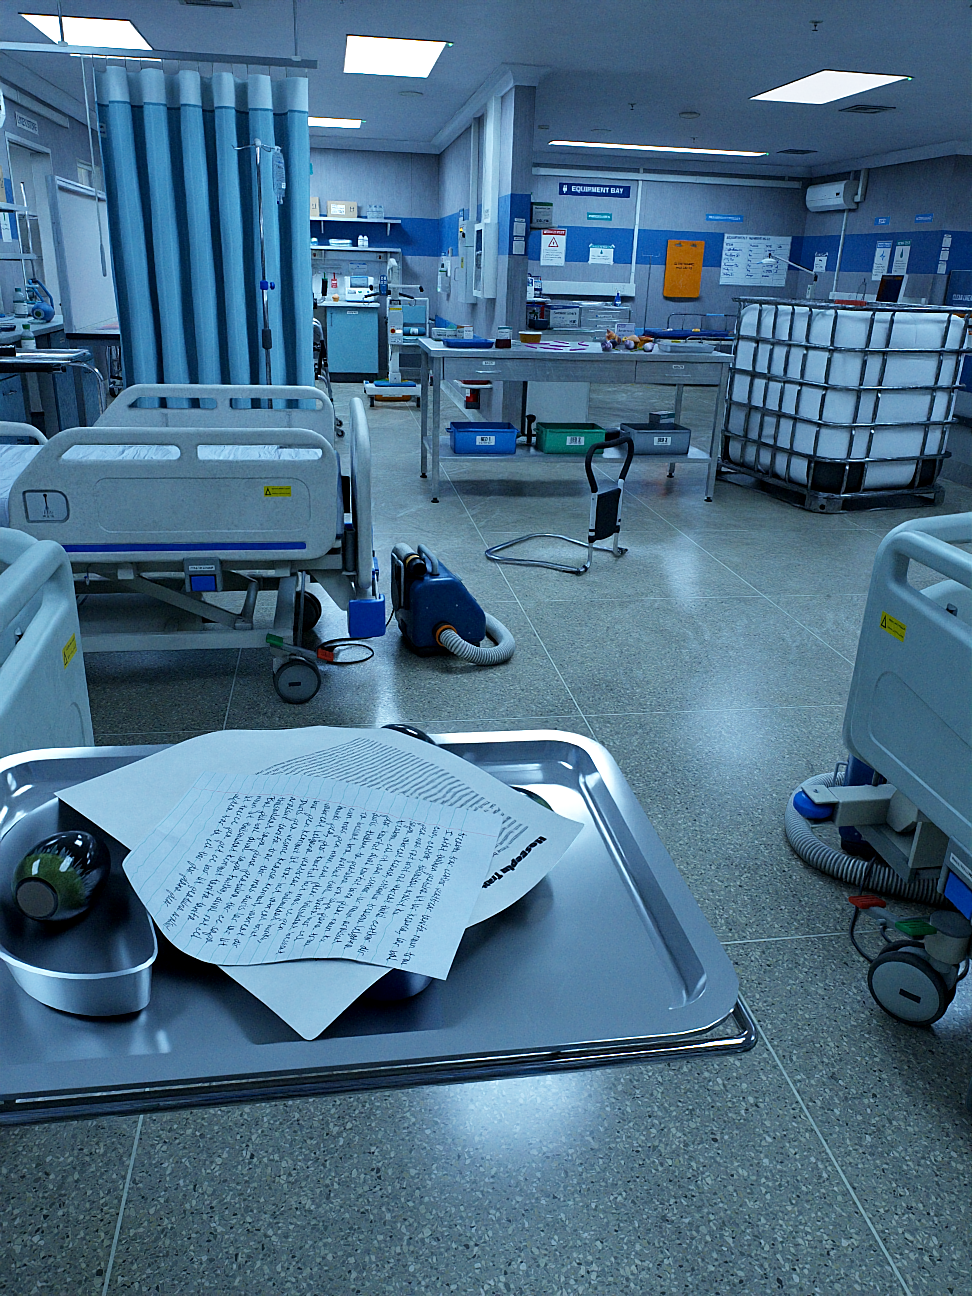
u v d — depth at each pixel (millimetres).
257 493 2651
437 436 5551
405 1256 1370
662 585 4344
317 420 3534
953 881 1465
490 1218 1430
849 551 4990
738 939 2051
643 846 629
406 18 5319
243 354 4701
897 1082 1697
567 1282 1342
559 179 11503
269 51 6287
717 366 5649
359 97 7955
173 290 4551
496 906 549
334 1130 1566
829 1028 1815
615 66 6388
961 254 9581
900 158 10069
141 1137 1541
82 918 563
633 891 614
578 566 4577
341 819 605
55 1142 1526
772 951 2018
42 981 480
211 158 4481
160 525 2643
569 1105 1629
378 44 5946
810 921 2116
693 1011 490
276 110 4448
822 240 11747
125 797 621
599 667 3427
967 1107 1590
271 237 4533
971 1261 1388
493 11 5109
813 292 11247
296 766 657
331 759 670
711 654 3579
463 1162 1518
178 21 5550
